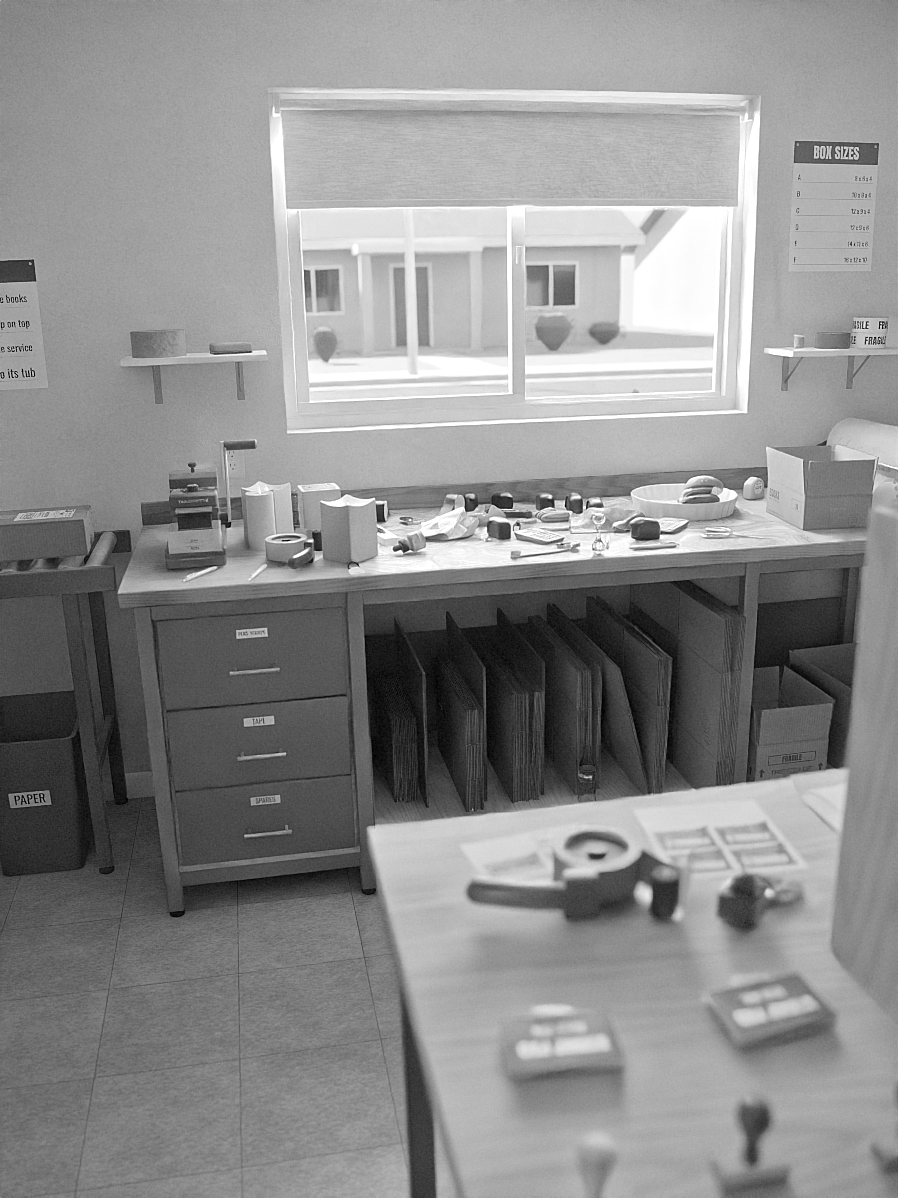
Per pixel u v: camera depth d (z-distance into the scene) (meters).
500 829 1.440
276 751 2.675
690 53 3.117
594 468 3.419
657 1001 1.084
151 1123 2.053
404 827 1.451
